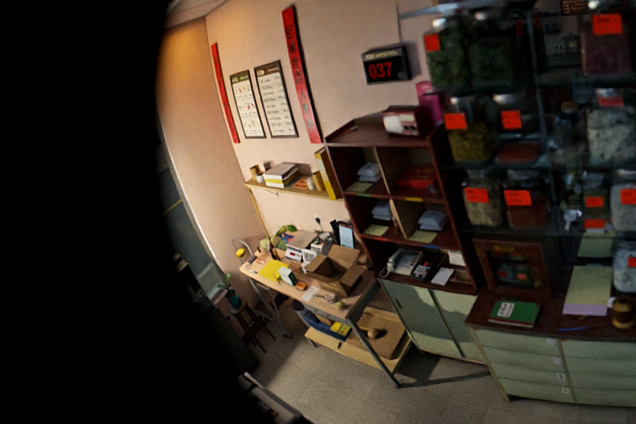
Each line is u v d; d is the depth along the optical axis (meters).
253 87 2.160
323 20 1.870
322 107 2.091
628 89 1.598
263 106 2.185
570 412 2.019
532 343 1.770
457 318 2.187
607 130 1.577
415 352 2.480
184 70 1.846
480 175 1.781
